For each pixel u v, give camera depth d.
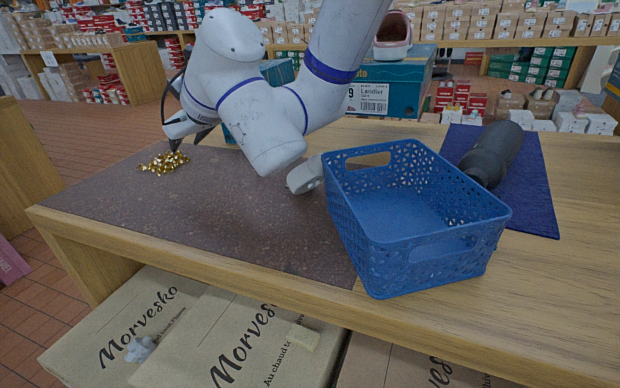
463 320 0.403
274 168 0.495
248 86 0.483
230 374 0.538
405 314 0.417
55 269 1.706
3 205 1.898
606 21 2.188
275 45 3.176
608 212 0.568
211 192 0.722
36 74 5.091
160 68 4.837
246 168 0.816
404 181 0.709
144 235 0.603
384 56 0.690
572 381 0.350
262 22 3.186
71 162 2.959
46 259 1.782
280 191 0.705
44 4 8.211
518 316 0.403
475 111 2.959
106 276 0.873
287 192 0.700
